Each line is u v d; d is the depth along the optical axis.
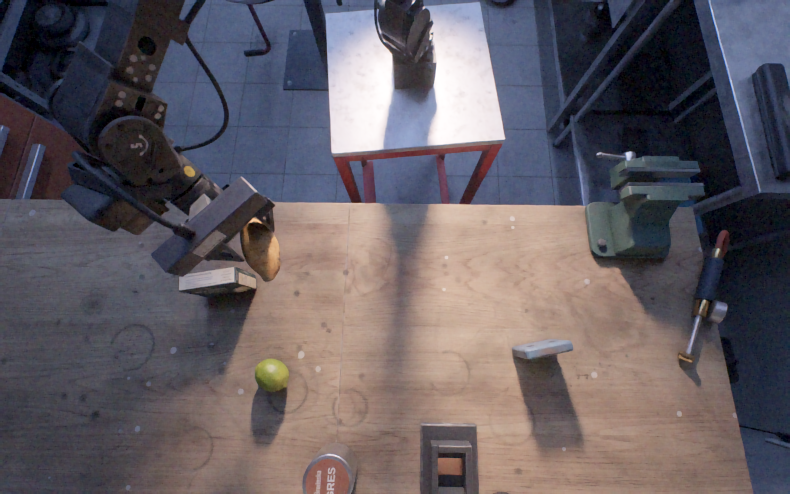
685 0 1.057
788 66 0.762
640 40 1.088
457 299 0.655
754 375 1.214
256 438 0.595
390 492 0.574
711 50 0.801
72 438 0.597
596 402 0.608
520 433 0.596
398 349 0.632
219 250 0.441
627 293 0.656
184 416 0.605
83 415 0.606
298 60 1.843
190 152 1.720
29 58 1.710
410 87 0.728
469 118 0.712
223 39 1.896
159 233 0.690
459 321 0.644
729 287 1.311
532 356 0.550
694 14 1.106
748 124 0.725
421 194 1.312
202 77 1.833
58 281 0.666
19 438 0.597
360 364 0.626
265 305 0.653
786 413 1.111
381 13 0.569
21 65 1.703
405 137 0.701
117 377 0.622
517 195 1.655
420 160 1.349
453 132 0.704
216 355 0.631
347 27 0.772
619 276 0.665
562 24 1.664
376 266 0.671
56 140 1.481
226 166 1.700
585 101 1.554
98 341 0.638
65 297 0.658
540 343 0.592
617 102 1.552
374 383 0.617
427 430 0.583
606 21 1.543
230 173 1.692
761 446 1.001
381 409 0.606
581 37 1.644
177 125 1.760
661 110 1.542
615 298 0.654
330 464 0.531
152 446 0.593
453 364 0.625
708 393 0.611
